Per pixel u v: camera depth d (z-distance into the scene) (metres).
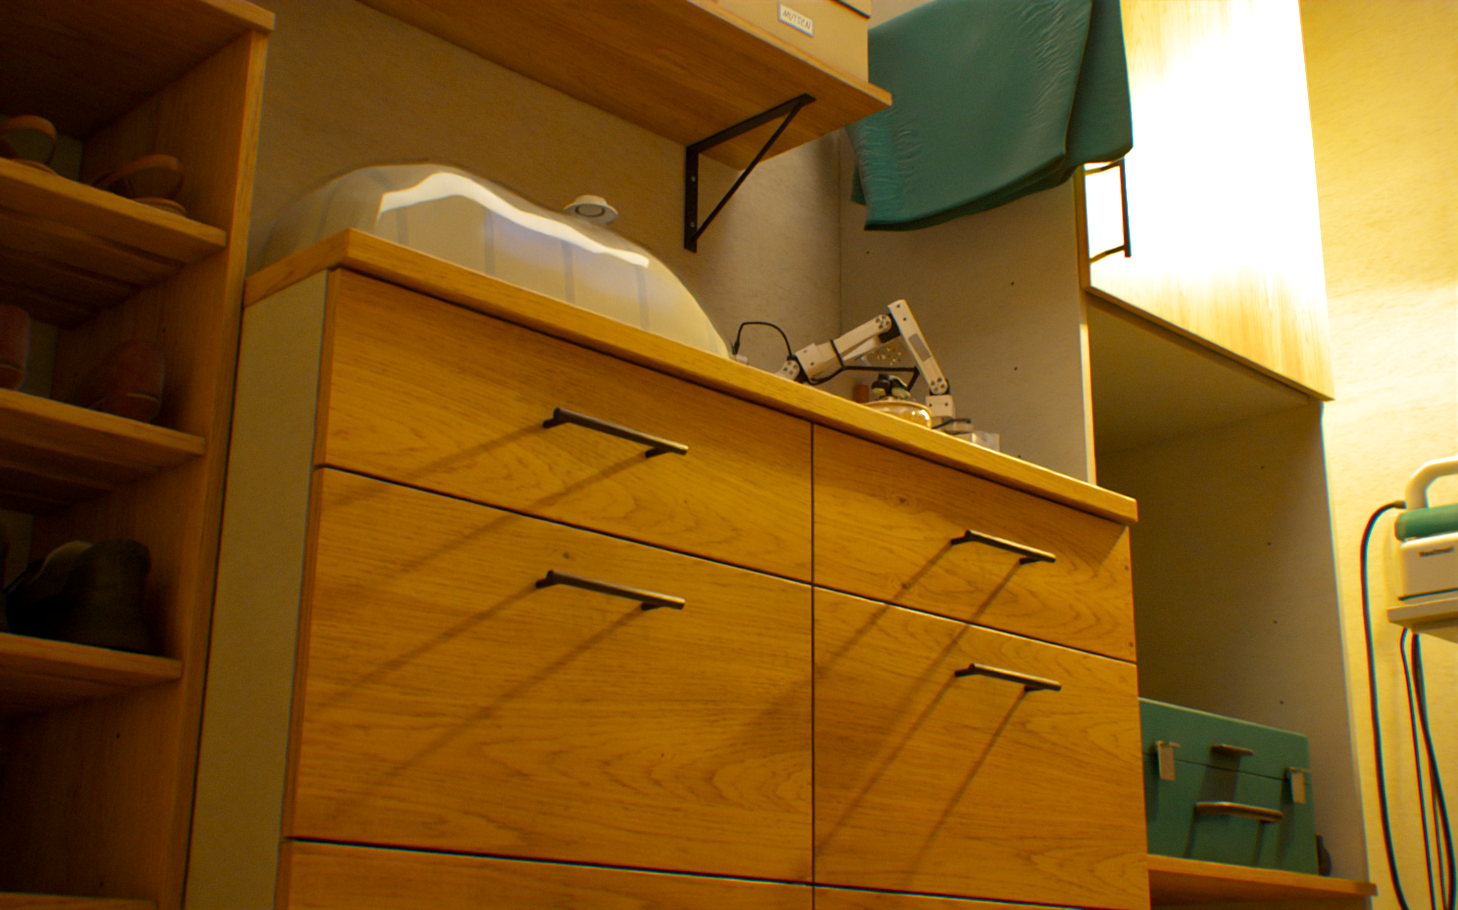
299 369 1.618
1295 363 2.925
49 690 1.656
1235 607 3.022
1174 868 2.386
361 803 1.511
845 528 2.009
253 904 1.476
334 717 1.510
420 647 1.585
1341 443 3.471
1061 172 2.555
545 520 1.727
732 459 1.908
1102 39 2.562
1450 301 3.380
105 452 1.653
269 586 1.571
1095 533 2.348
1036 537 2.256
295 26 2.263
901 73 2.762
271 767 1.503
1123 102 2.514
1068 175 2.566
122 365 1.660
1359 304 3.510
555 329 1.761
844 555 1.999
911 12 2.783
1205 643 3.047
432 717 1.578
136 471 1.708
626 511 1.787
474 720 1.608
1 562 1.531
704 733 1.797
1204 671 3.036
